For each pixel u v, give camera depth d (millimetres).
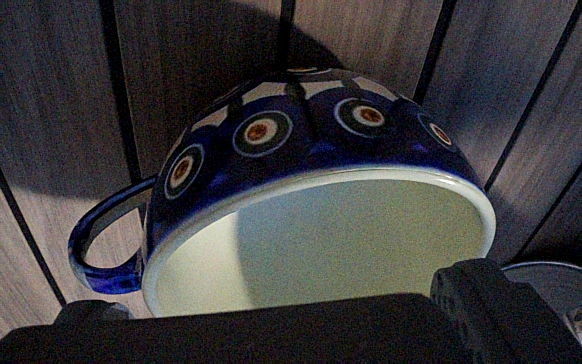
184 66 187
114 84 189
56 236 250
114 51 178
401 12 184
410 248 221
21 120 192
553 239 341
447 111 227
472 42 199
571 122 247
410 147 147
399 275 222
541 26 197
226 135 154
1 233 241
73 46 172
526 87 223
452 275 99
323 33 187
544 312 82
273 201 232
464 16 189
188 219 146
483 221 170
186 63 186
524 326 79
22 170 213
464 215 192
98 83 186
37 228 243
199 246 217
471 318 86
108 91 190
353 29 187
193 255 214
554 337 76
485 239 178
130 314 112
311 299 231
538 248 347
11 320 307
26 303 294
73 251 177
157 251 153
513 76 217
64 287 287
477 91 220
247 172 143
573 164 276
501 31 197
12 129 195
